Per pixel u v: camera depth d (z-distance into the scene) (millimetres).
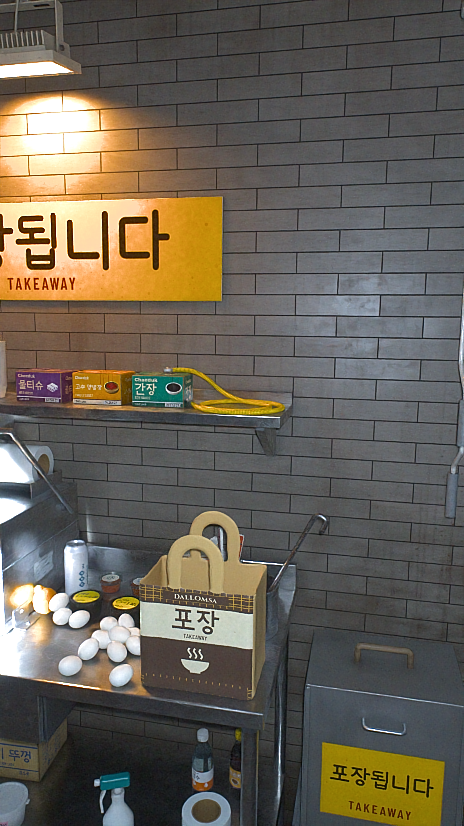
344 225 1684
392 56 1596
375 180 1650
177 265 1796
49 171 1845
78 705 2106
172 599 1298
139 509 1946
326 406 1768
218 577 1267
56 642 1518
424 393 1704
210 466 1873
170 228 1784
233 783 1792
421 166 1620
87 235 1843
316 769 1561
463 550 1745
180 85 1724
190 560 1457
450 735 1471
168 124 1747
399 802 1525
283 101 1671
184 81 1720
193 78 1713
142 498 1938
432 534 1757
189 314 1816
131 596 1665
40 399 1748
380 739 1511
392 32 1588
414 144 1616
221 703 1284
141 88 1749
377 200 1656
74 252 1860
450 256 1637
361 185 1659
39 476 1777
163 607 1306
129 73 1750
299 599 1874
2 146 1866
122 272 1836
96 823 1711
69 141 1818
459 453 1434
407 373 1706
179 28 1702
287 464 1819
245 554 1891
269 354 1782
